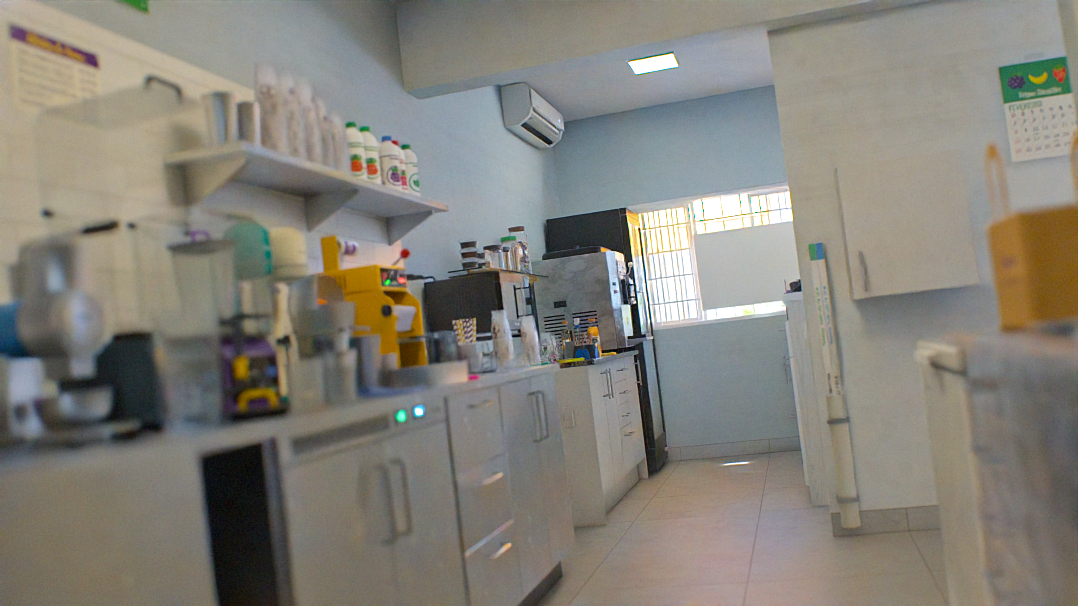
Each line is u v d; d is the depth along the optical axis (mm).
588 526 4994
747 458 6768
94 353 1828
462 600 2684
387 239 4071
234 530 1859
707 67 6274
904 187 3852
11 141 2097
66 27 2312
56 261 1775
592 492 4993
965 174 3975
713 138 7053
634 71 6054
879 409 4057
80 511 1327
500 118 6036
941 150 4001
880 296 4052
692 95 6989
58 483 1266
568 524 3919
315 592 1919
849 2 3962
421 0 4468
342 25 3900
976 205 3963
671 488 5881
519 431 3422
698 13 4128
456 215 4984
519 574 3212
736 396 6990
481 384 3017
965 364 2134
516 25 4344
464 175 5195
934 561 3493
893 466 4040
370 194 3485
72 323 1775
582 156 7313
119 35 2511
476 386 2968
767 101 6953
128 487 1430
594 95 6661
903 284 3849
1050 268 1659
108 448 1534
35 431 1857
